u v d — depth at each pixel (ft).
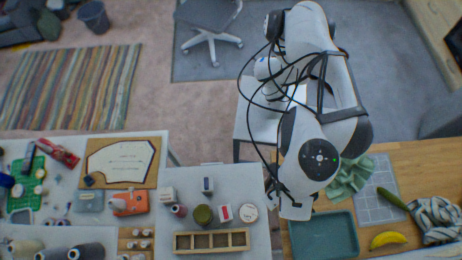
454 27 6.543
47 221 3.292
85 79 7.527
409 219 2.963
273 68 3.252
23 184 3.636
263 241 2.671
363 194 3.109
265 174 6.220
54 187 3.640
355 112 1.478
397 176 3.214
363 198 3.087
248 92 4.565
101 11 7.632
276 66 3.249
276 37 2.208
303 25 1.786
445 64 7.230
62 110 7.045
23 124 6.849
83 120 6.894
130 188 3.483
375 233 2.905
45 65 7.827
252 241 2.672
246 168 3.029
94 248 1.816
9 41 7.852
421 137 6.365
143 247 2.991
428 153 3.350
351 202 3.078
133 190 3.494
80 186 3.616
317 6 1.907
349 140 1.442
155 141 3.937
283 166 1.508
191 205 2.841
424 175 3.211
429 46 8.077
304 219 1.602
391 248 2.819
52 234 2.005
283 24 2.183
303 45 1.751
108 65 7.753
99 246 1.897
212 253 2.620
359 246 2.760
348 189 3.140
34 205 3.497
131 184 3.638
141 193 3.504
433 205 2.906
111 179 3.661
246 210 2.764
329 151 1.263
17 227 2.014
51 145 3.352
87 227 2.043
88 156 3.822
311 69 1.787
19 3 6.783
